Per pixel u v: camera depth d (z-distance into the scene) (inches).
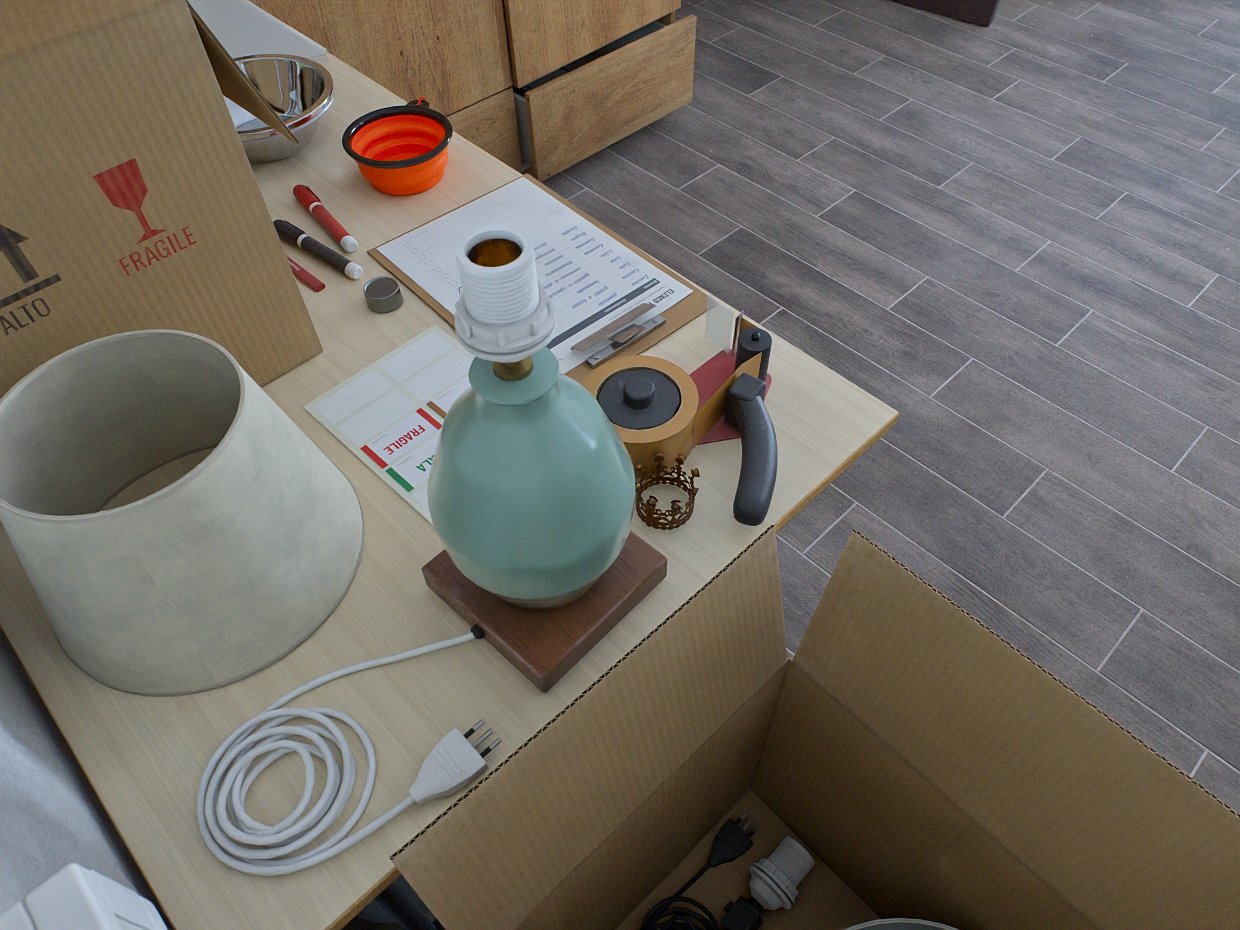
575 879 26.10
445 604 27.24
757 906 35.60
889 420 32.04
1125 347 78.24
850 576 25.63
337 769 23.78
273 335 32.20
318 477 26.65
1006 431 72.03
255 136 40.07
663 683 24.40
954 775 25.97
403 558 28.32
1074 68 110.25
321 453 28.43
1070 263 85.77
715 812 37.08
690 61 95.90
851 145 99.40
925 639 24.51
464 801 20.34
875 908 36.43
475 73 79.39
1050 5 121.51
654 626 26.72
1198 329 79.68
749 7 121.59
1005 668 22.86
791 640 60.11
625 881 31.82
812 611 61.52
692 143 99.76
